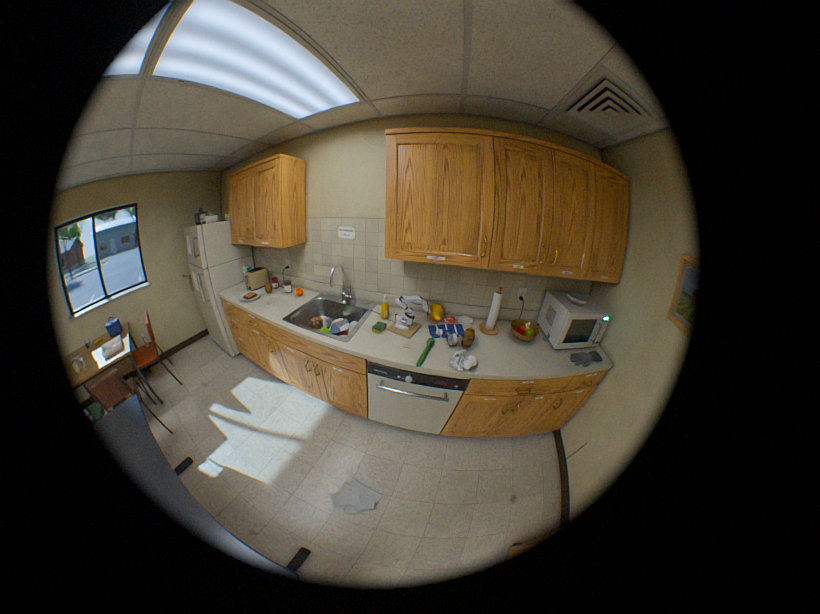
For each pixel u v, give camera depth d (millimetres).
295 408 1306
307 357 1211
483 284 1242
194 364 1422
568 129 610
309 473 709
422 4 190
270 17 184
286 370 1408
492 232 878
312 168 1516
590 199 559
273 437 952
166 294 1438
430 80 676
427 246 1024
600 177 478
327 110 1036
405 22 295
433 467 771
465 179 858
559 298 879
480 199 860
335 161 1426
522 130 856
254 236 1528
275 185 1301
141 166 741
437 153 873
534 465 449
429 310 1214
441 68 557
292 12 196
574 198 617
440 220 961
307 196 1601
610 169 408
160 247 1342
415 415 1011
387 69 619
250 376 1562
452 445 936
